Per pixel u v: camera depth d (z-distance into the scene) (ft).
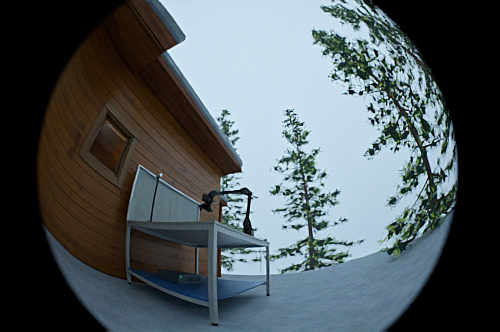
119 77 4.943
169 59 6.741
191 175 11.030
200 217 11.067
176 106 9.089
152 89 7.635
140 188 6.182
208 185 12.986
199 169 12.129
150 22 2.814
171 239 6.973
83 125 3.231
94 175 4.032
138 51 4.357
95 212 3.755
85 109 3.140
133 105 6.382
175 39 4.670
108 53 3.134
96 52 1.837
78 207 2.809
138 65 5.361
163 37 4.061
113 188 5.025
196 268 7.953
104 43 2.008
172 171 9.195
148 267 5.617
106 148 9.007
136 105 6.601
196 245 8.601
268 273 6.651
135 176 5.960
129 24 2.054
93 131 3.901
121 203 5.322
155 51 4.490
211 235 3.523
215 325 2.310
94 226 3.484
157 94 8.041
